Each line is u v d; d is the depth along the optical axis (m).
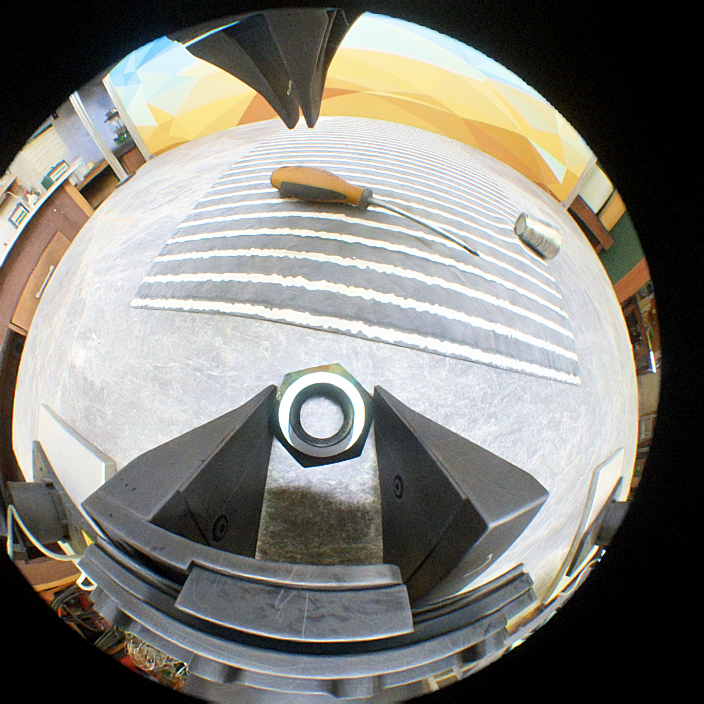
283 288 0.124
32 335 0.180
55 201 0.203
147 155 0.356
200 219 0.160
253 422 0.068
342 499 0.090
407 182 0.158
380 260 0.125
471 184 0.163
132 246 0.171
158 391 0.114
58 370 0.135
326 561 0.079
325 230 0.137
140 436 0.107
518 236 0.126
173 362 0.119
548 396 0.087
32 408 0.128
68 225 0.318
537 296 0.108
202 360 0.118
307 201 0.151
